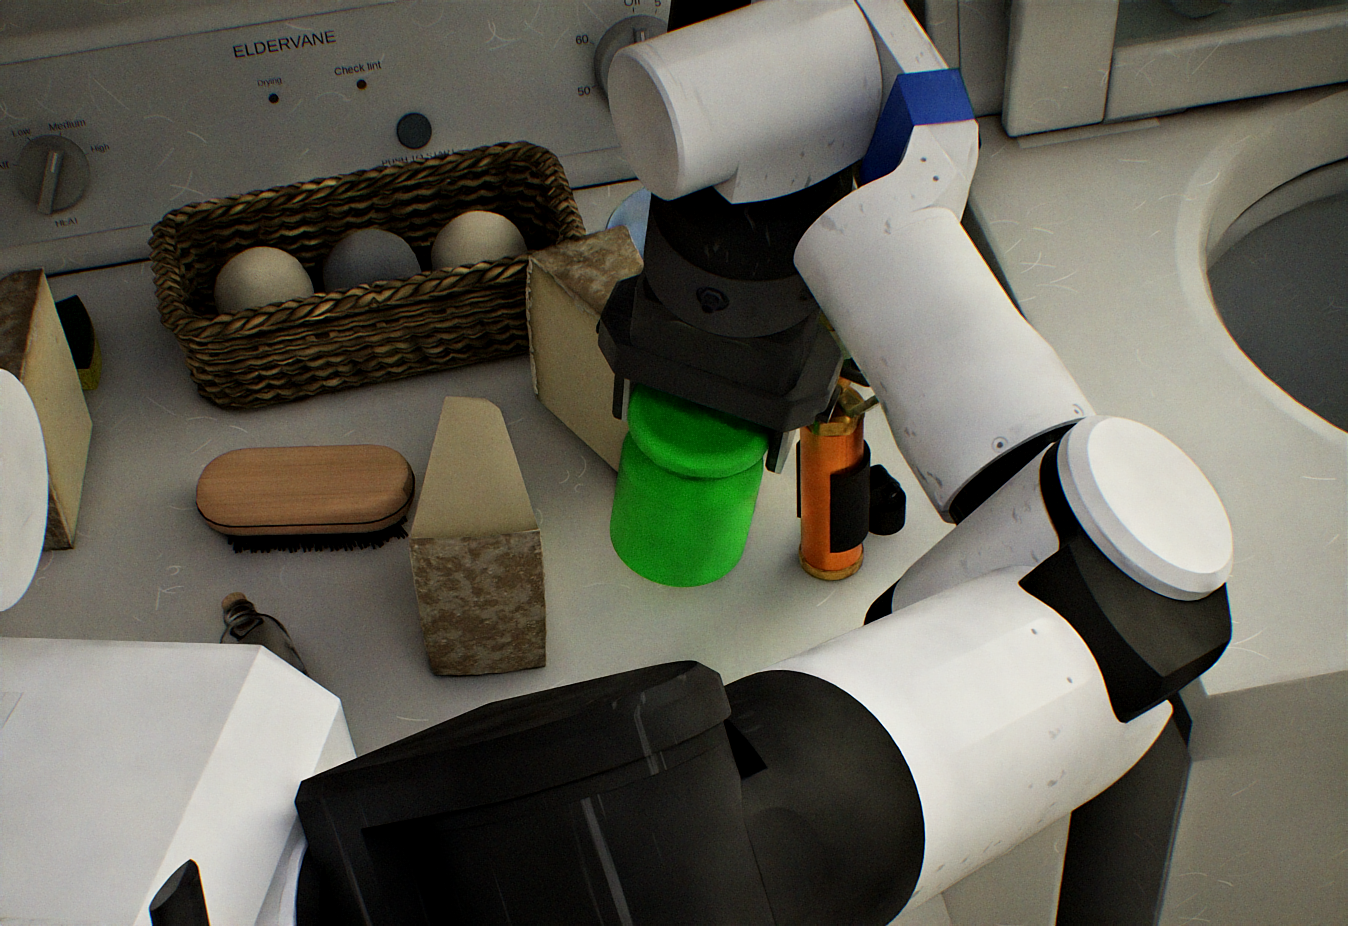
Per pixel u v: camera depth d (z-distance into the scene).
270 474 1.279
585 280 1.252
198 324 1.319
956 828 0.659
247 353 1.344
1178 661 0.736
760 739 0.617
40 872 0.571
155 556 1.305
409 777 0.577
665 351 1.047
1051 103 1.482
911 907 0.668
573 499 1.310
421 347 1.377
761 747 0.614
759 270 0.949
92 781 0.603
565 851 0.563
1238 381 1.329
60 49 1.419
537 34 1.457
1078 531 0.746
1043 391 0.822
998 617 0.715
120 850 0.577
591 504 1.306
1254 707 1.180
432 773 0.571
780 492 1.300
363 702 1.213
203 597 1.278
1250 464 1.280
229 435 1.373
